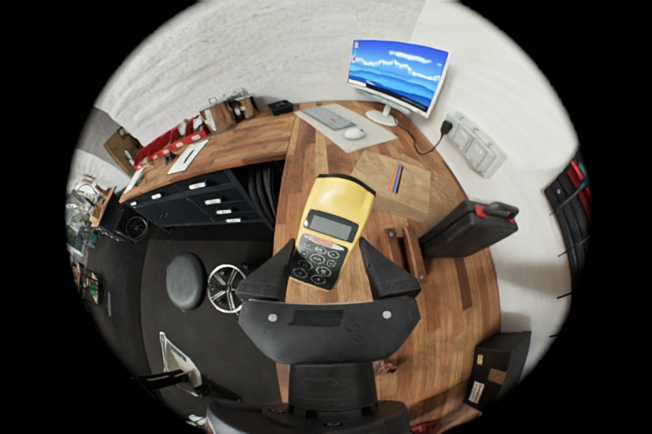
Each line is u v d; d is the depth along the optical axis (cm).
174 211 92.5
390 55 39.4
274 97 88.6
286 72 69.7
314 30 39.4
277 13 22.9
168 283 48.2
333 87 86.0
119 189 117.3
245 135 70.5
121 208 97.1
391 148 59.2
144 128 63.1
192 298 46.6
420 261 30.4
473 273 31.7
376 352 6.1
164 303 87.8
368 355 6.0
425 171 51.6
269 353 6.0
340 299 32.1
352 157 55.8
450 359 19.4
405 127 70.4
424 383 16.8
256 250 123.5
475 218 18.3
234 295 102.8
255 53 49.0
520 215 23.1
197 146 72.0
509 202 27.4
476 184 42.1
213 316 90.9
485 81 19.4
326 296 32.6
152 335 60.0
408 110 53.0
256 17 22.2
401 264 30.4
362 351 6.2
